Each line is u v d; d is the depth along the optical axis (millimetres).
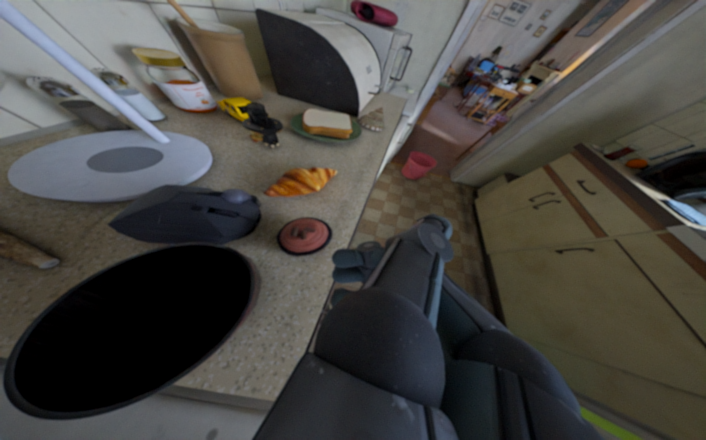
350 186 304
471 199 1723
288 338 158
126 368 108
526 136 1241
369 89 528
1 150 209
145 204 166
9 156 206
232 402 143
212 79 376
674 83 840
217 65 337
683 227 528
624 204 682
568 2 3780
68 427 114
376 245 103
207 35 294
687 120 895
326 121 363
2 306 133
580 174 869
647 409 489
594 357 600
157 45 303
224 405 138
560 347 686
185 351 123
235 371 138
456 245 1302
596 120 1056
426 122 2819
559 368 677
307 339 160
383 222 1288
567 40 3561
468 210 1602
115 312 125
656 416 474
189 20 279
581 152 883
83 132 251
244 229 194
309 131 355
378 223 1271
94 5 233
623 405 524
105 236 176
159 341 127
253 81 390
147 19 280
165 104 335
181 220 167
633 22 781
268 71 552
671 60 775
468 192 1791
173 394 139
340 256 100
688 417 438
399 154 1976
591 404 334
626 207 674
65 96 206
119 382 100
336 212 261
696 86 834
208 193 184
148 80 310
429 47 903
